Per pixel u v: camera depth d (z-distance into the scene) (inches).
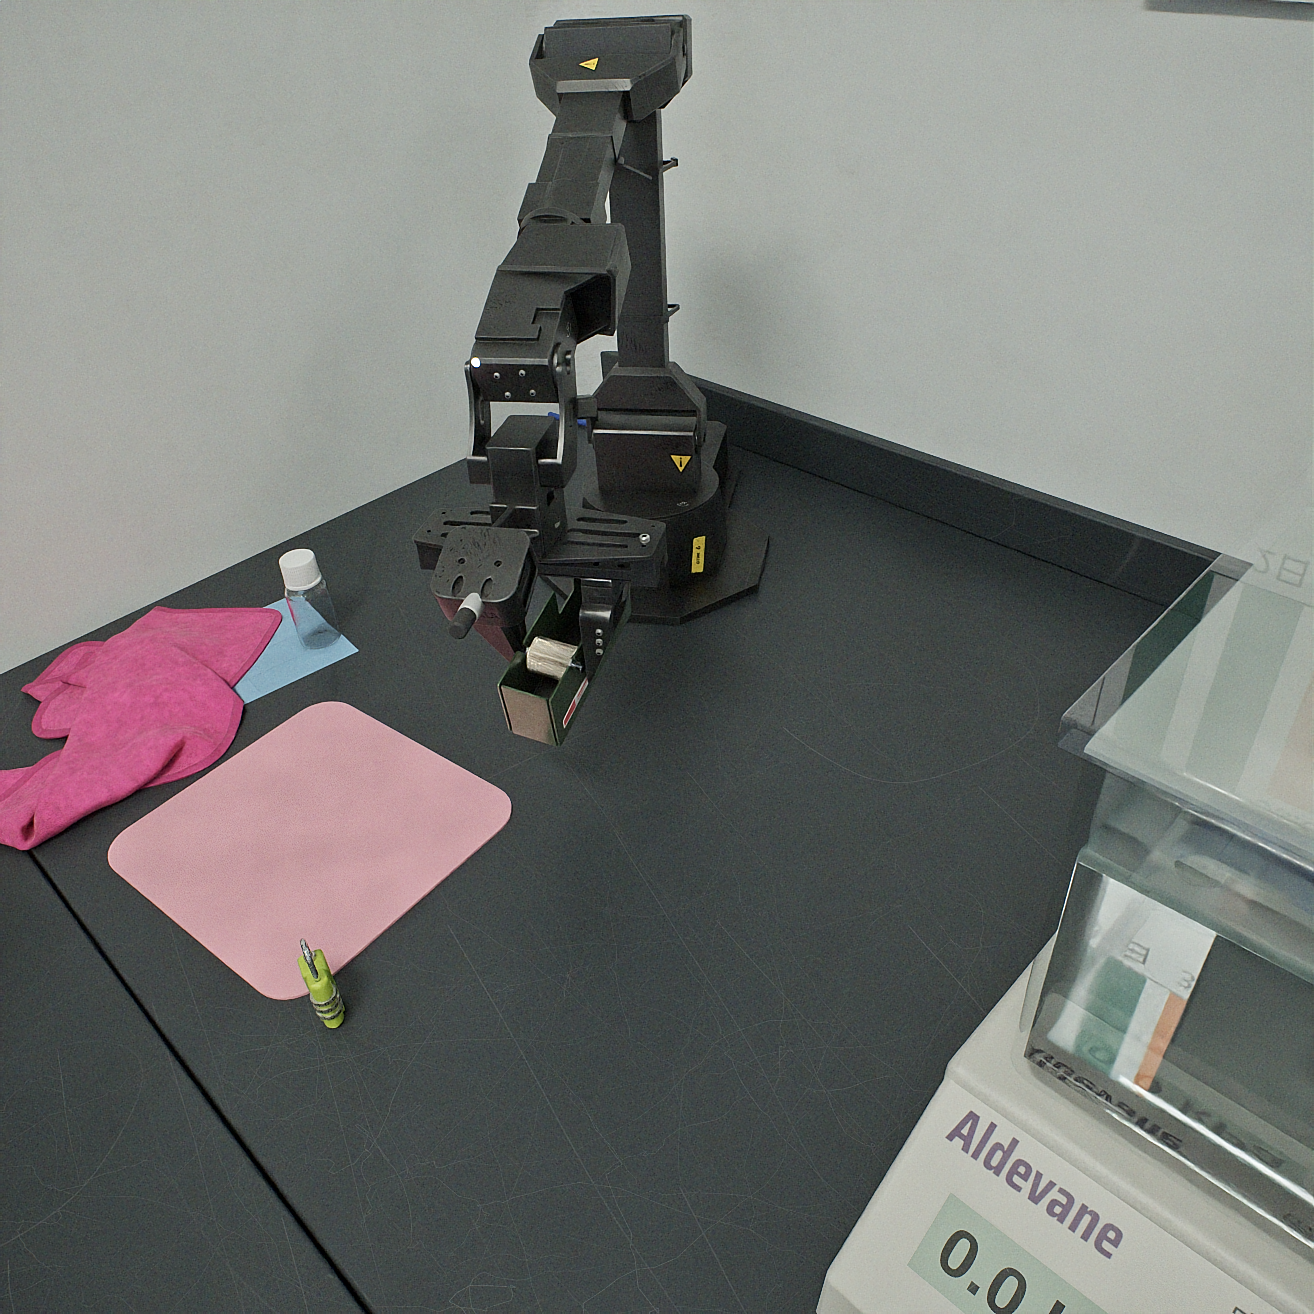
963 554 39.16
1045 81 31.18
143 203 34.20
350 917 27.26
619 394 35.74
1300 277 28.88
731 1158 21.80
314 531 43.26
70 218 32.85
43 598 36.94
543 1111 22.86
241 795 31.08
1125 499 35.79
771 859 28.12
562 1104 22.96
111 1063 24.32
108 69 31.95
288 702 34.54
